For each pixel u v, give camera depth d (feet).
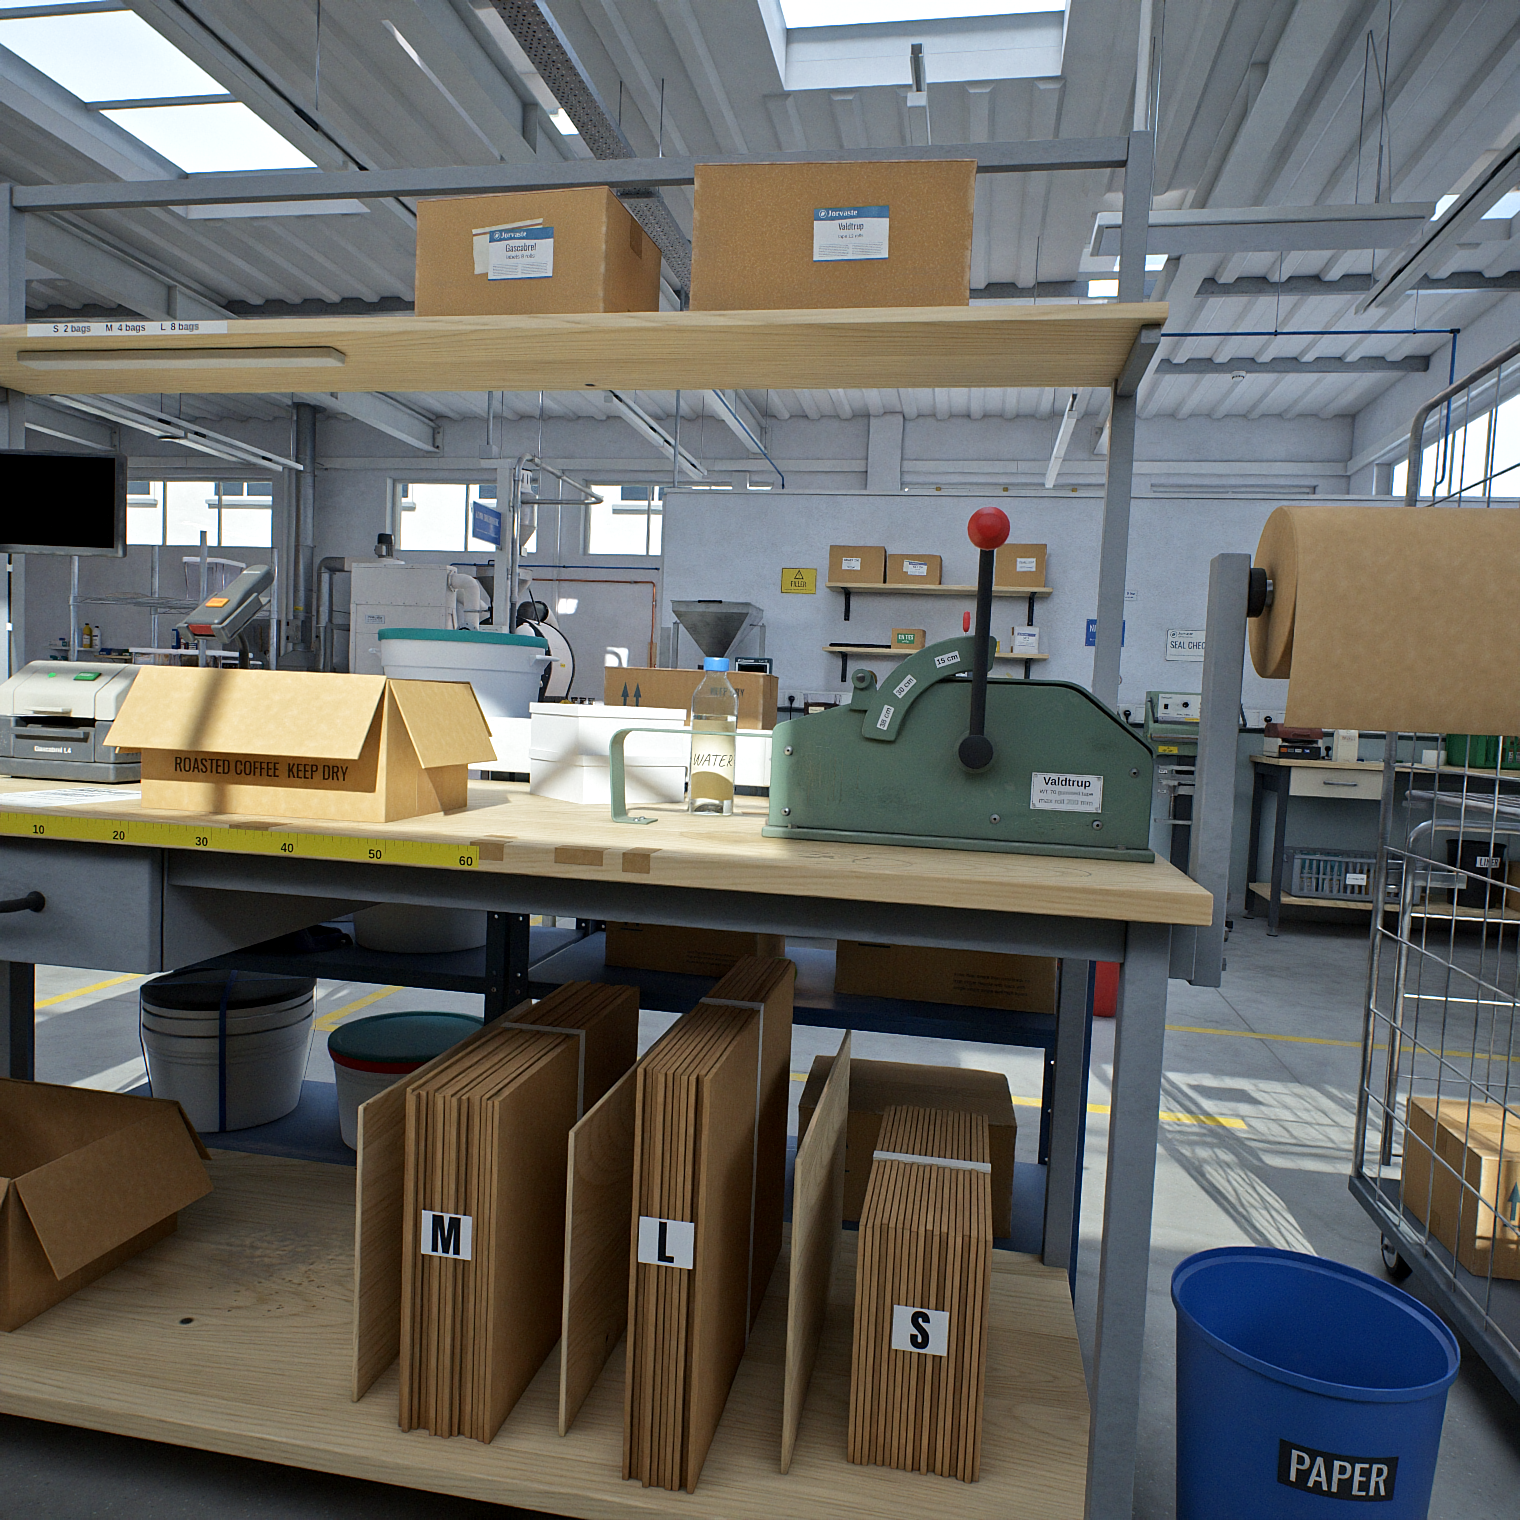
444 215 5.178
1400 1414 3.703
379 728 3.975
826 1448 4.126
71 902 3.986
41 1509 4.508
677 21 14.334
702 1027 4.339
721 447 34.373
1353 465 30.459
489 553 36.345
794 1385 4.034
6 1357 4.450
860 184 4.779
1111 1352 3.469
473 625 24.114
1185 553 19.868
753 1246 4.802
